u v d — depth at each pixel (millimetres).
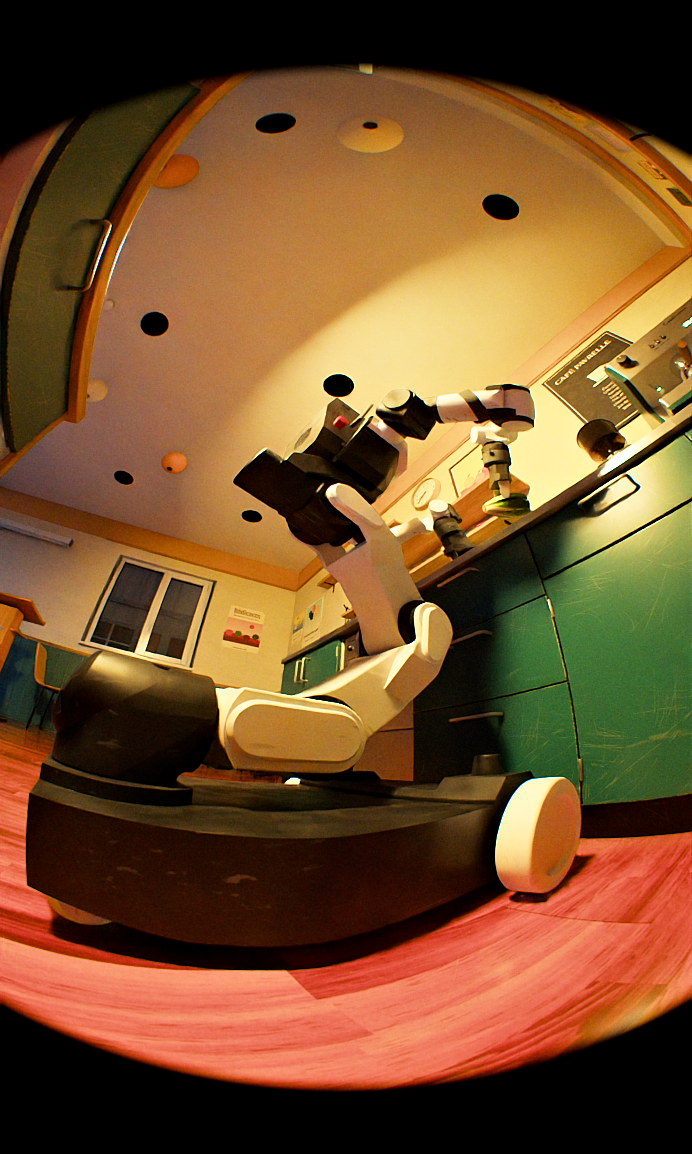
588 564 654
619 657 523
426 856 251
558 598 699
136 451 2802
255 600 4158
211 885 162
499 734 689
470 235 1091
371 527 719
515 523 867
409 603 695
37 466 2848
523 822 291
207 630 3661
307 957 143
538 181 560
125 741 281
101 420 2435
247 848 192
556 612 691
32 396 393
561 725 570
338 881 194
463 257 1253
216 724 362
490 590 898
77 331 386
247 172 683
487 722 734
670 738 369
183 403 2367
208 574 4028
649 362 613
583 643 605
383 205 959
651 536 531
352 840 224
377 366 2088
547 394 1653
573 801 352
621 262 947
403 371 2110
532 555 810
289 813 310
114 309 1515
